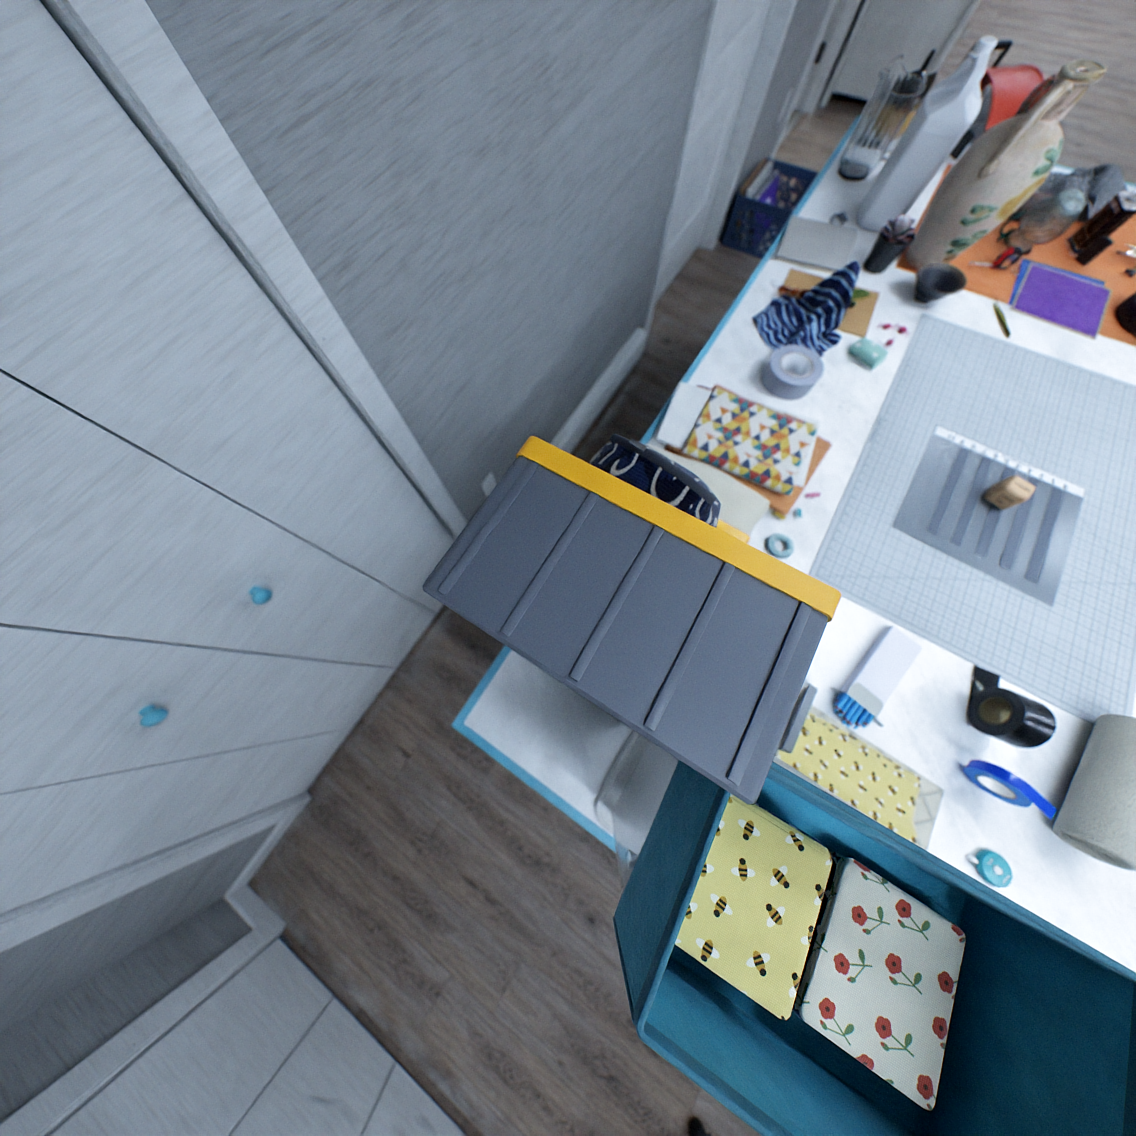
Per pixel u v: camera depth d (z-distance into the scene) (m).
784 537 0.786
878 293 1.011
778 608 0.251
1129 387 0.882
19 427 0.415
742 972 0.289
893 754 0.659
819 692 0.696
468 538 0.277
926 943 0.306
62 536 0.490
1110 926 0.572
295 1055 1.063
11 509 0.440
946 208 0.908
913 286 1.018
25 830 0.638
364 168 0.559
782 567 0.258
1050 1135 0.238
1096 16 3.135
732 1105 0.219
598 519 0.278
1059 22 3.129
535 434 1.565
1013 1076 0.265
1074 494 0.798
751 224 2.241
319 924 1.341
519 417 1.369
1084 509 0.788
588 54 0.803
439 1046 1.223
